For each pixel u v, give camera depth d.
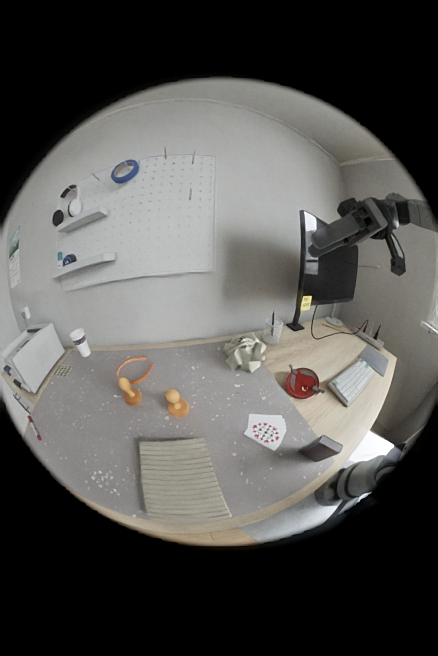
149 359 0.449
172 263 0.455
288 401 0.292
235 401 0.311
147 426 0.214
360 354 0.398
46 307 0.306
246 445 0.192
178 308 0.553
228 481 0.110
